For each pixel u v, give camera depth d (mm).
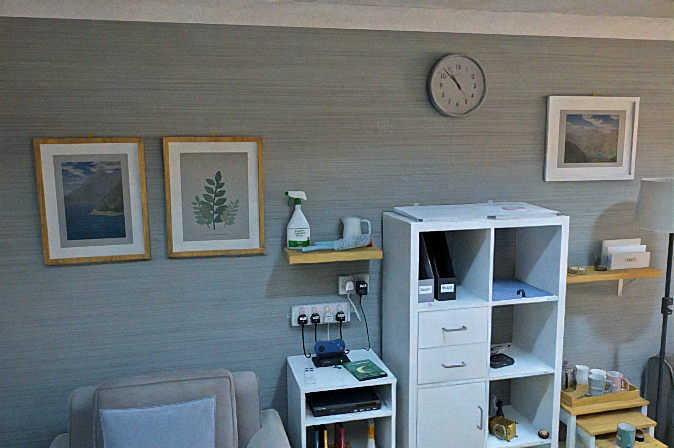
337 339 2799
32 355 2591
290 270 2816
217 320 2766
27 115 2449
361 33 2733
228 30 2591
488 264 2626
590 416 2900
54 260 2534
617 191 3190
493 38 2892
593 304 3258
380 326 2970
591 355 3305
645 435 2830
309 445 2824
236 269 2753
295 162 2747
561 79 3013
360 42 2738
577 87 3041
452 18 2799
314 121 2740
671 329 3413
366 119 2798
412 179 2897
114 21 2477
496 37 2895
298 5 2590
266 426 2539
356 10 2668
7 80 2413
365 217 2868
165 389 2297
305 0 2540
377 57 2768
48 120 2471
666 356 3261
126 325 2669
